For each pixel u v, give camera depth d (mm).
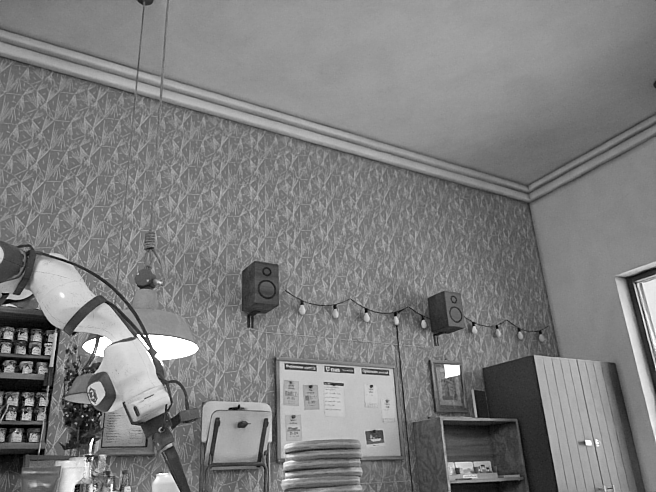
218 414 3107
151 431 1220
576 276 4923
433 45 3628
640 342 4484
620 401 4347
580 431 4009
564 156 4957
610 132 4648
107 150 3495
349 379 3778
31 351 2935
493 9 3377
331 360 3775
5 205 3086
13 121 3267
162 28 3384
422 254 4536
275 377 3524
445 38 3576
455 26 3487
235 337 3490
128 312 1575
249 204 3878
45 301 1343
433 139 4612
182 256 3500
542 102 4233
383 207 4501
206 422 3134
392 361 4022
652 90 4167
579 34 3603
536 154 4904
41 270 1364
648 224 4450
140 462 2979
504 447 4074
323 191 4248
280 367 3557
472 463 3865
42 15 3249
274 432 3403
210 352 3377
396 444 3785
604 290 4679
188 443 3133
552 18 3467
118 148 3537
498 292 4830
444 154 4829
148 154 3626
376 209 4455
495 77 3945
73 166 3352
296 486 1264
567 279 4995
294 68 3759
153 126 3715
